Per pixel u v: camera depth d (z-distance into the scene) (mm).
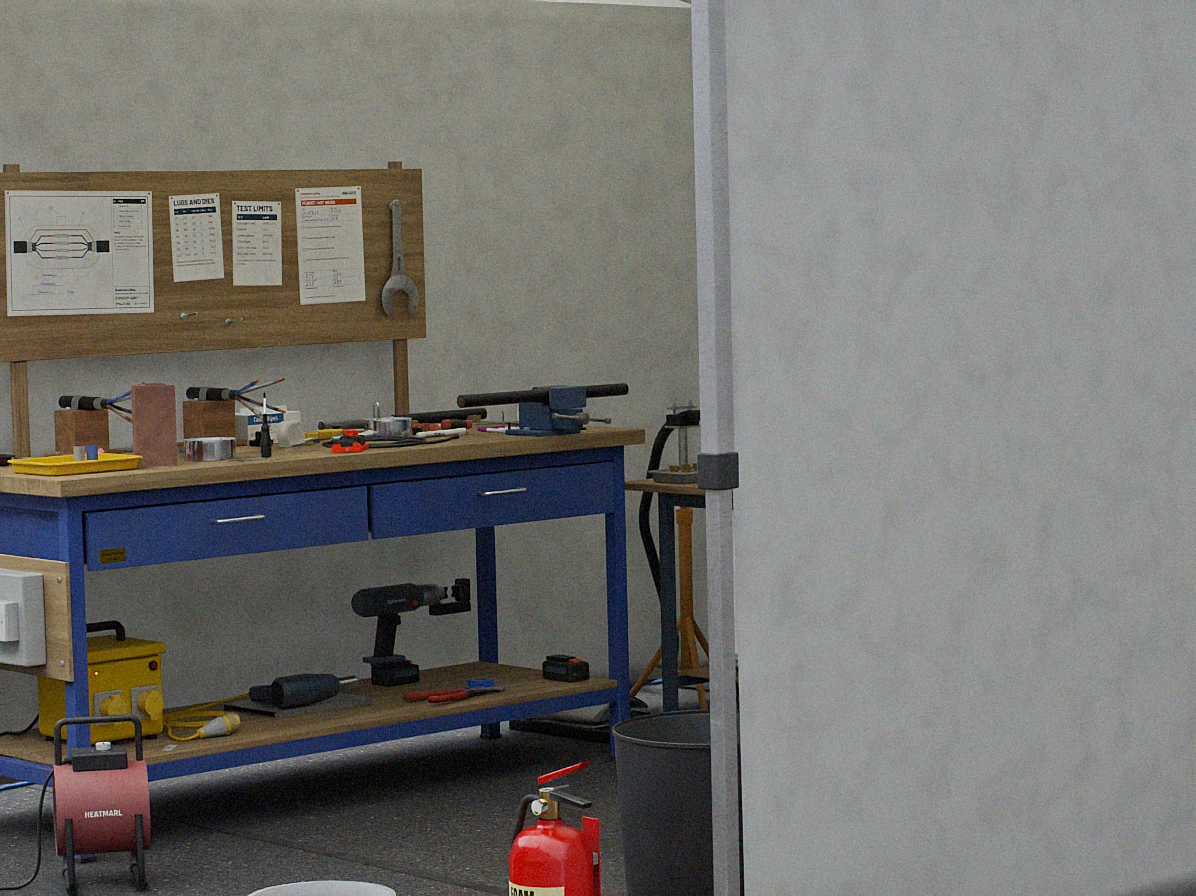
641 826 5401
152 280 7586
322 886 6111
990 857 5470
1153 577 5766
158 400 7005
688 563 8594
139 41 7637
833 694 5169
